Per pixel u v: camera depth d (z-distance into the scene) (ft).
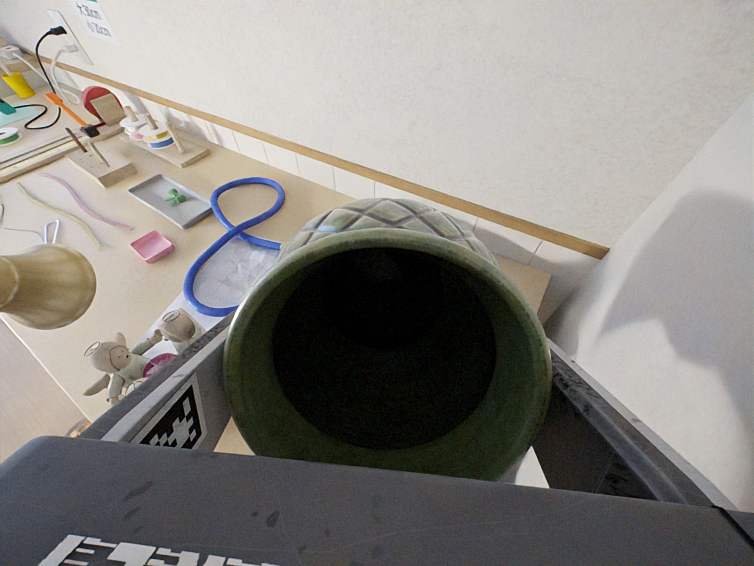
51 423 3.731
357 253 0.227
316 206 2.081
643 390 0.668
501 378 0.266
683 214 0.893
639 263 1.010
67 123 3.025
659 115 1.007
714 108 0.932
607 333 0.977
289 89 1.805
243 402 0.253
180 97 2.511
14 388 4.024
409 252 0.216
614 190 1.220
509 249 1.685
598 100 1.065
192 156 2.476
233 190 2.231
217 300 1.610
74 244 1.927
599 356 0.950
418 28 1.222
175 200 2.144
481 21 1.098
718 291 0.602
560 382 0.241
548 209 1.419
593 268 1.481
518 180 1.406
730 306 0.555
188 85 2.339
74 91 3.549
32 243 1.946
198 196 2.161
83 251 1.885
